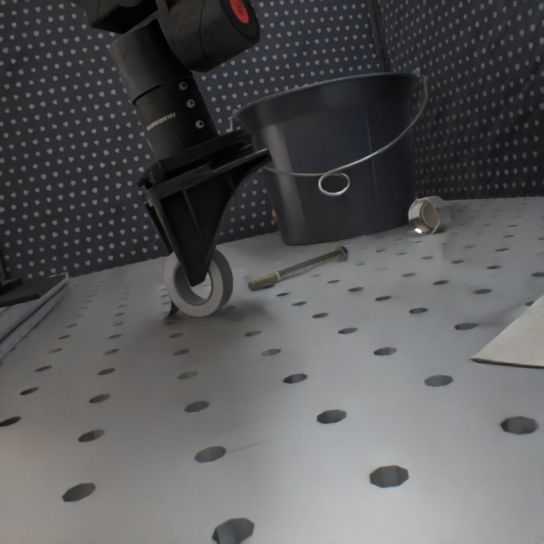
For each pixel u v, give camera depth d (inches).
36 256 40.49
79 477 7.46
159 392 10.56
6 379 13.80
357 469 6.34
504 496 5.20
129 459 7.78
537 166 32.02
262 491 6.26
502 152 34.92
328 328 12.82
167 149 15.94
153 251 42.99
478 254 18.10
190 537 5.59
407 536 4.94
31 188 39.96
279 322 14.35
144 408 9.82
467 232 23.62
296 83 45.06
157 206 14.88
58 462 8.08
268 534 5.40
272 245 34.92
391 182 30.09
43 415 10.41
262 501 6.05
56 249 40.87
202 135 16.01
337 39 45.73
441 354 9.57
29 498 7.06
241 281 22.62
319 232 30.60
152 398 10.29
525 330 9.64
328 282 18.71
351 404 8.25
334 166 29.19
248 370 10.89
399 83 29.35
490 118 35.26
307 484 6.23
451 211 33.93
